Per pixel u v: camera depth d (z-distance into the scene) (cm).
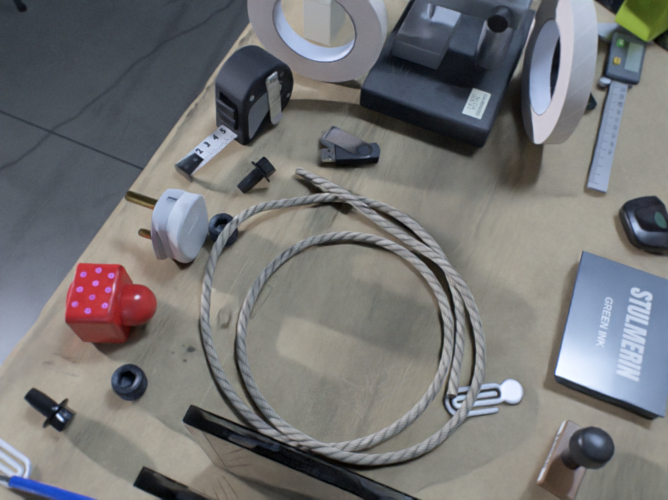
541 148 57.7
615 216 54.2
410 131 58.4
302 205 54.3
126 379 45.6
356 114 59.3
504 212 54.2
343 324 49.0
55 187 158.1
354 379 46.8
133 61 179.5
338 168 56.2
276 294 50.1
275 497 42.8
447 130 56.6
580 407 46.1
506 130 58.5
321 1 59.3
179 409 45.6
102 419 45.2
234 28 186.6
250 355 47.6
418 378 46.9
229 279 50.7
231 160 56.5
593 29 47.6
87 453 44.0
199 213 49.1
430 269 51.4
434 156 57.0
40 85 174.5
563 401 46.3
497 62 57.6
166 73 177.4
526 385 46.8
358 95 60.5
